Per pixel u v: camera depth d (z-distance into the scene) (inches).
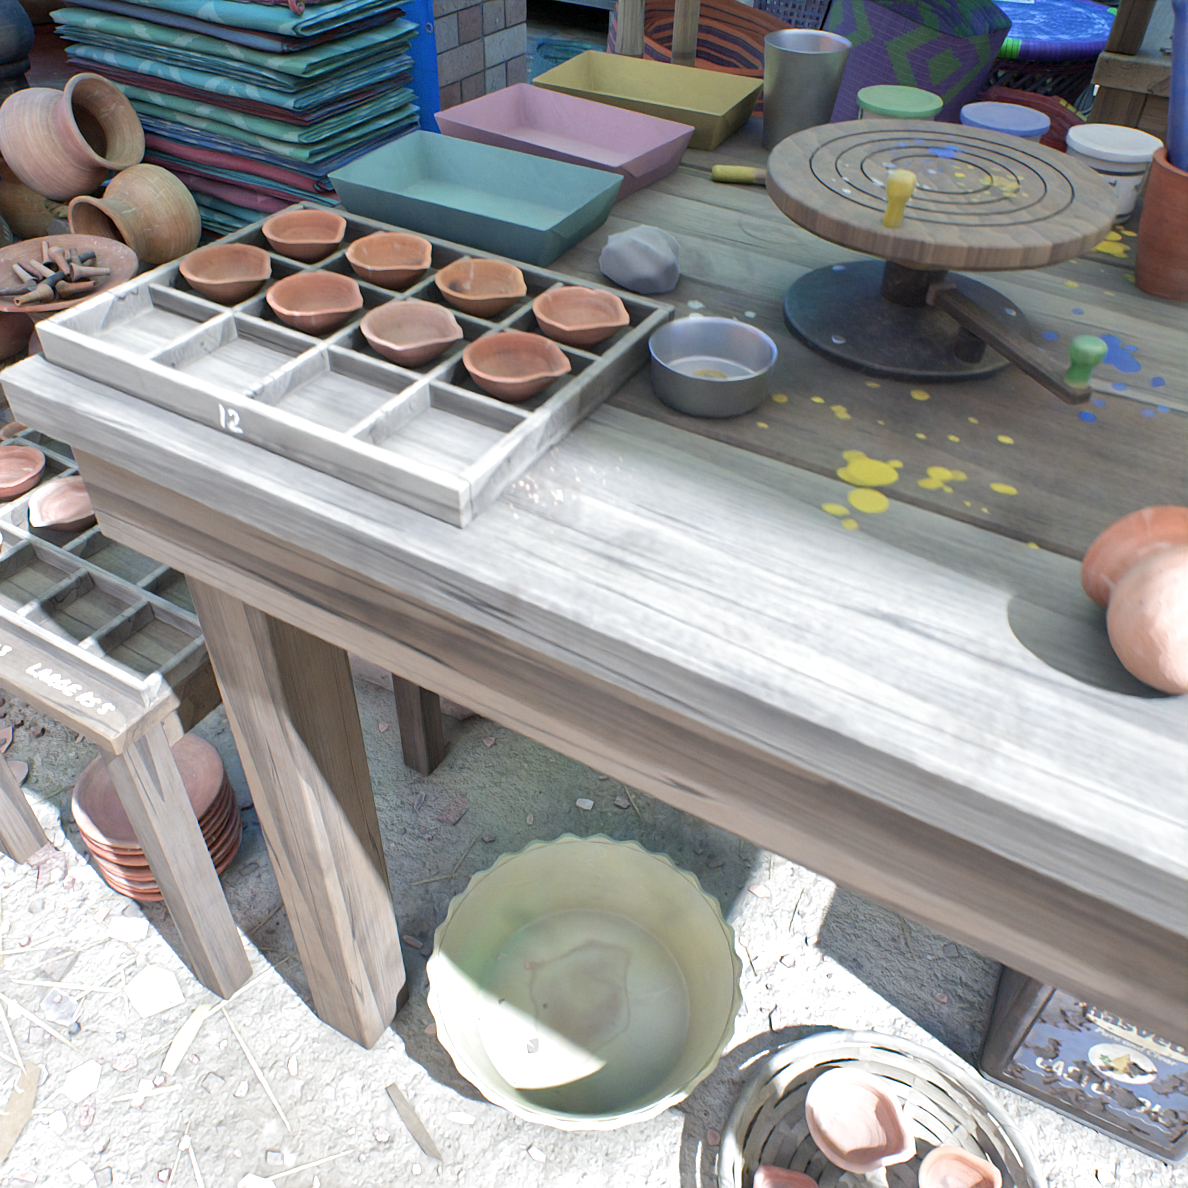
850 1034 42.07
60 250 65.87
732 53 60.88
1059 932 17.11
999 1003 43.48
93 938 46.40
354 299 24.51
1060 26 62.05
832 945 47.29
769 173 24.03
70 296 65.75
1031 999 38.87
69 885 48.21
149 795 35.34
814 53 32.92
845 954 46.98
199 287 24.92
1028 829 15.59
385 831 51.10
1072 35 60.56
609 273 27.26
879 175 23.98
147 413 22.39
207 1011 43.98
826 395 23.84
